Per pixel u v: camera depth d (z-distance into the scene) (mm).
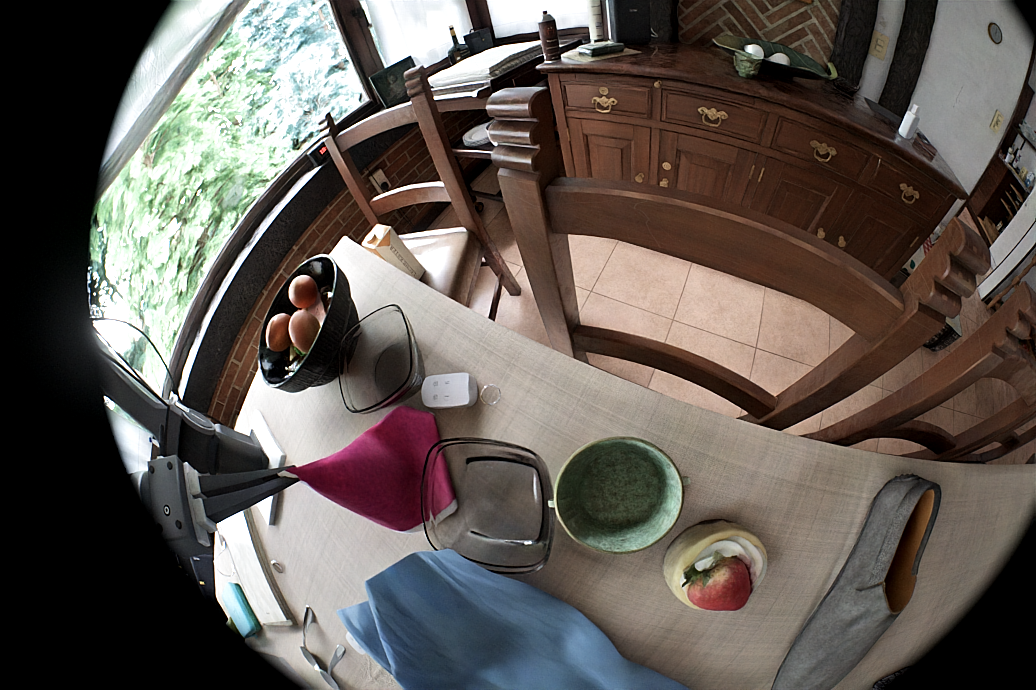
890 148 438
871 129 456
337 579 105
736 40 654
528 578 147
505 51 965
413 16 880
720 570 105
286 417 223
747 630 88
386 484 154
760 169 758
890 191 533
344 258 383
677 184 974
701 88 650
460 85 847
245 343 602
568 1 1048
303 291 241
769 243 203
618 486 180
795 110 552
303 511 149
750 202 871
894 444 610
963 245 79
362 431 224
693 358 398
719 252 236
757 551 114
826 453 174
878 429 240
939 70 356
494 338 278
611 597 134
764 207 856
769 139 668
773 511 159
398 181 1271
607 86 765
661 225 242
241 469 117
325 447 207
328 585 93
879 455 155
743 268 234
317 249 935
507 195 260
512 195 257
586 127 930
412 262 691
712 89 638
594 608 128
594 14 747
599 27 793
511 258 1347
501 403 243
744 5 738
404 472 183
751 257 221
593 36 824
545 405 239
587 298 1184
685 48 813
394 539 157
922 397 166
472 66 856
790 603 94
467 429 229
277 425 213
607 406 233
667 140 840
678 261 1247
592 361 1030
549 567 154
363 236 1172
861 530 112
